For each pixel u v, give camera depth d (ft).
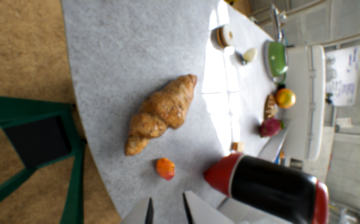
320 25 6.581
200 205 0.266
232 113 1.146
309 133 2.755
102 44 0.448
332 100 6.867
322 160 7.830
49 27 1.985
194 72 0.798
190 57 0.770
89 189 2.597
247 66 1.368
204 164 0.897
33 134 1.334
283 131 2.376
